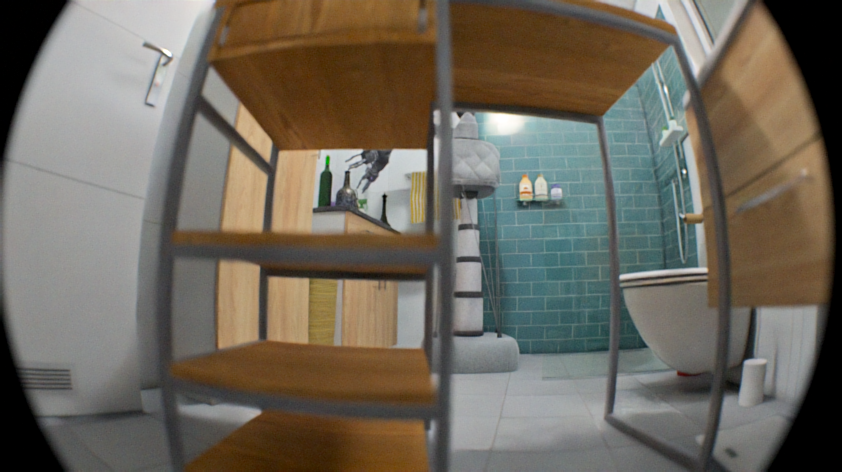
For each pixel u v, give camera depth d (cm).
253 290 122.9
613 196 104.2
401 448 71.8
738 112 48.3
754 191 46.7
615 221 103.1
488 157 210.3
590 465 66.7
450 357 50.9
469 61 87.0
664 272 103.0
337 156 256.9
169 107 116.3
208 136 118.2
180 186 55.6
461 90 101.6
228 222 111.7
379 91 75.2
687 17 150.1
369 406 49.7
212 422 87.4
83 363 64.2
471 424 105.7
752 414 64.5
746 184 49.9
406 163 297.6
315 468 58.3
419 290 279.4
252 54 58.6
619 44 71.2
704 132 57.6
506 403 128.1
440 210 53.9
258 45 58.2
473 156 209.3
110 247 77.5
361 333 200.9
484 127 284.0
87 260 69.9
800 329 60.6
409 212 290.7
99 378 68.2
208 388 49.4
